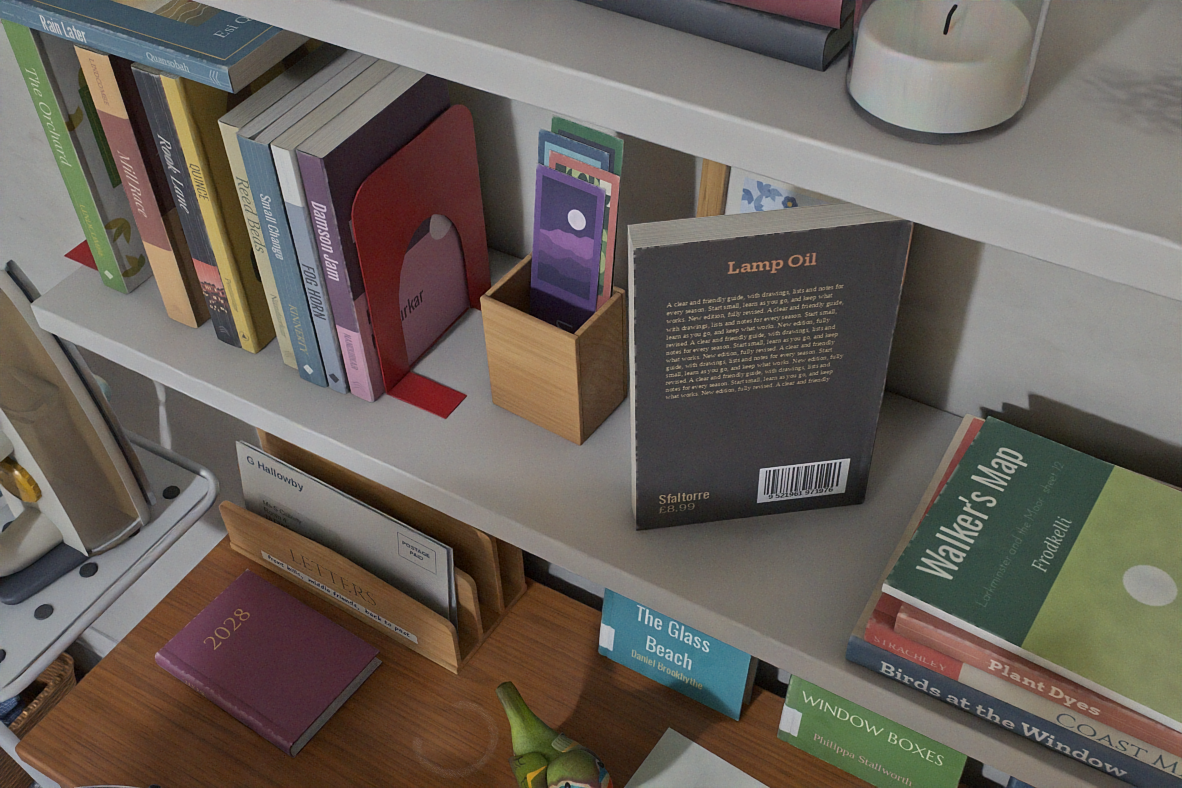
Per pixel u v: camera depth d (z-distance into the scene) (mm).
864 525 719
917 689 641
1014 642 592
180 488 1188
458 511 752
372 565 1069
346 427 785
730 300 610
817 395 663
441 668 1063
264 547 1121
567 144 701
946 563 625
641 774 990
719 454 685
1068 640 592
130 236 863
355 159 697
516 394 774
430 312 819
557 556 726
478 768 998
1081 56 491
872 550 707
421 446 772
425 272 798
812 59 486
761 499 715
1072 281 678
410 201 752
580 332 712
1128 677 578
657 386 644
